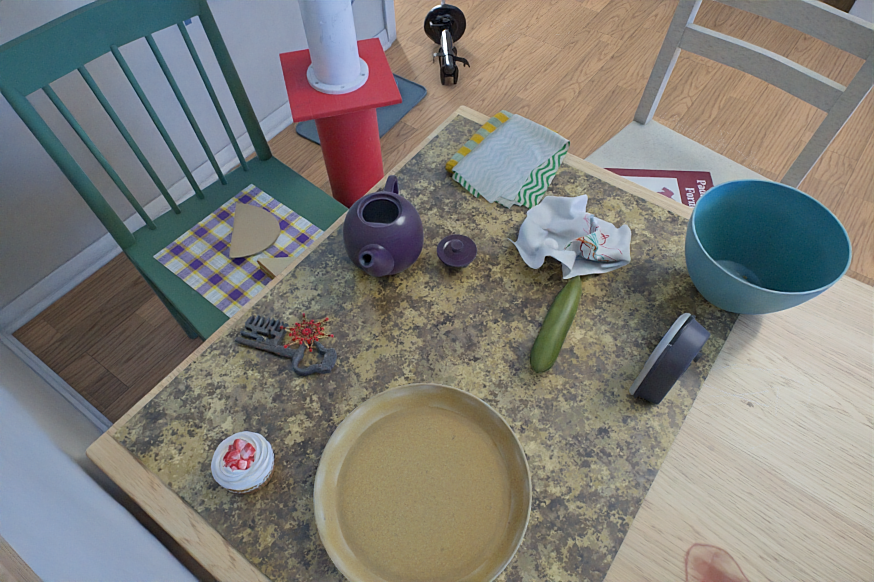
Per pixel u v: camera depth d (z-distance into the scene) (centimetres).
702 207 77.9
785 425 70.7
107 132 162.5
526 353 76.3
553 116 217.2
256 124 133.4
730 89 224.2
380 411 70.6
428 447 68.5
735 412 71.7
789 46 238.7
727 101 220.3
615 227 88.3
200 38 171.8
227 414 72.0
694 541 63.5
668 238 87.0
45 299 170.8
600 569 61.7
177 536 64.4
